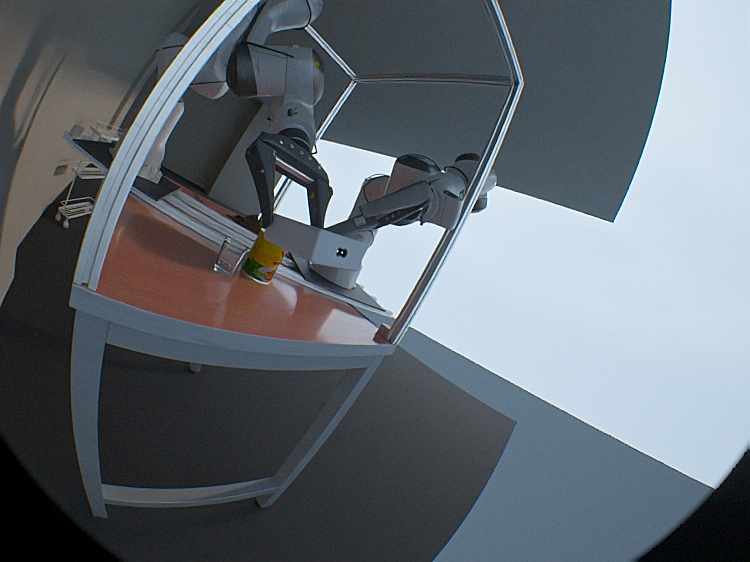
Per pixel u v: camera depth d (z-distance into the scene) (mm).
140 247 338
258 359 370
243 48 409
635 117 1237
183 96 4559
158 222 475
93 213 175
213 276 439
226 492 388
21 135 344
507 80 781
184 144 5413
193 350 289
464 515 714
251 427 919
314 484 736
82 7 353
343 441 1133
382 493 807
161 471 404
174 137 5197
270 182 344
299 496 632
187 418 734
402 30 1849
